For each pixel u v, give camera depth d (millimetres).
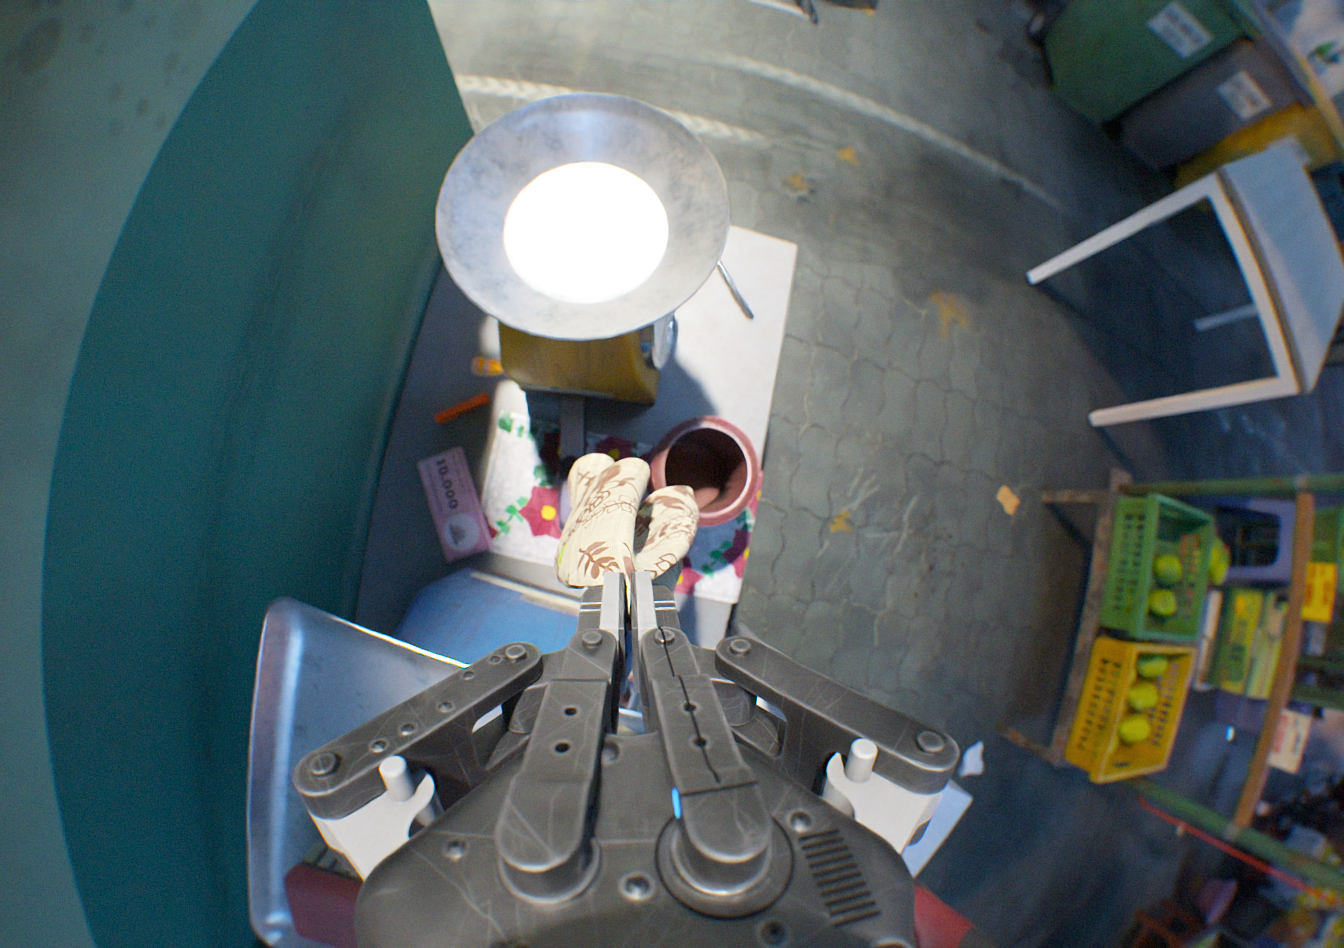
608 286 347
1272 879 1167
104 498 181
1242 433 1491
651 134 332
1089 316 1360
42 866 99
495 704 90
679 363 597
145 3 108
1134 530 934
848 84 1304
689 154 330
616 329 310
